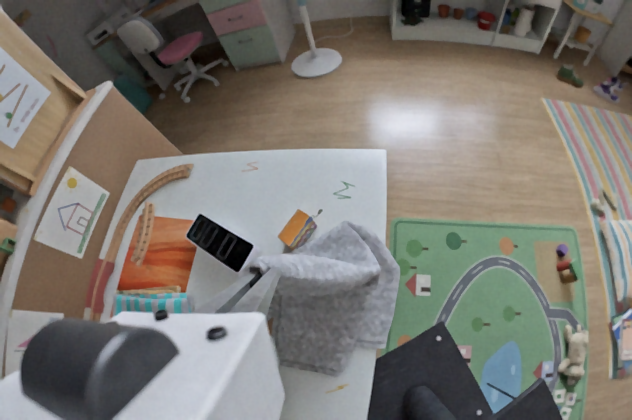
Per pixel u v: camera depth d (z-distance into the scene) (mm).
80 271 487
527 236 813
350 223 384
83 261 498
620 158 777
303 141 1276
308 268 233
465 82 1226
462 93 1195
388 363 757
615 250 604
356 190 446
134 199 564
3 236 321
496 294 765
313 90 1441
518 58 1235
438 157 1064
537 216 834
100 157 540
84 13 1368
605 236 663
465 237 886
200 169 562
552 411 188
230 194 508
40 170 401
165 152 790
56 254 422
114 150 583
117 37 1602
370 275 316
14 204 416
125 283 477
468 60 1304
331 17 1710
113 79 1914
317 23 1772
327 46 1645
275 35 1467
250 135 1389
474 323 747
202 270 448
